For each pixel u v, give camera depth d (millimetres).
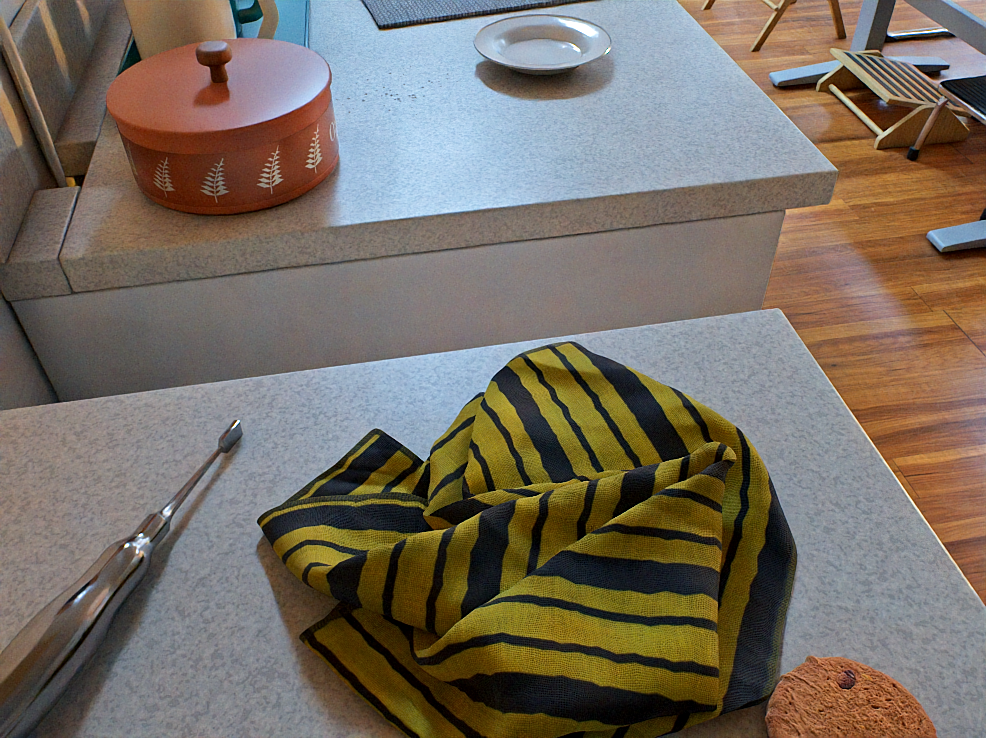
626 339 494
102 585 352
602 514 365
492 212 599
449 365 480
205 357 638
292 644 355
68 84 731
